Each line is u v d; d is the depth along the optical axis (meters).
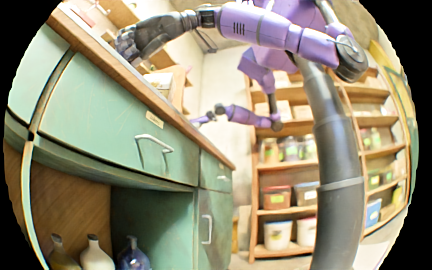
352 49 0.212
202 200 0.655
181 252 0.563
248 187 1.705
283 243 1.129
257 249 1.241
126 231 0.685
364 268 0.141
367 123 1.164
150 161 0.392
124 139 0.316
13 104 0.050
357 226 0.227
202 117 1.157
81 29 0.151
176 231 0.602
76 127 0.202
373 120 1.071
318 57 0.296
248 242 1.499
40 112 0.133
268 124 1.203
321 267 0.246
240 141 1.901
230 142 1.941
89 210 0.628
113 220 0.737
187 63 1.989
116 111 0.296
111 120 0.283
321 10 0.267
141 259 0.484
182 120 0.523
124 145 0.315
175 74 0.780
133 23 0.815
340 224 0.258
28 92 0.088
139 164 0.354
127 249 0.497
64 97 0.172
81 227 0.541
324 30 0.407
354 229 0.228
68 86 0.176
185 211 0.618
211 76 2.382
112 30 0.779
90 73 0.221
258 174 1.648
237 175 1.790
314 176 1.472
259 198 1.585
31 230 0.066
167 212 0.643
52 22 0.064
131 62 0.437
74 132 0.198
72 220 0.501
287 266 0.884
